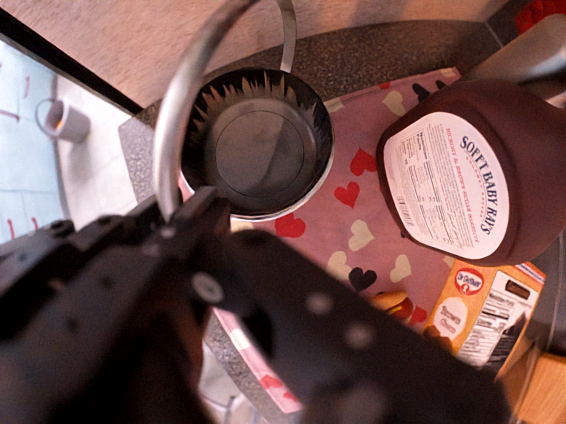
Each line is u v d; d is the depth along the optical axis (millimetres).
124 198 1118
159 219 75
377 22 201
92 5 64
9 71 521
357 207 200
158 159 52
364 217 201
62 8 50
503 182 62
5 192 564
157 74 165
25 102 728
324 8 161
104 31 89
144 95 183
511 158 55
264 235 50
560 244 202
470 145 76
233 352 202
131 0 80
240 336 201
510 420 207
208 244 55
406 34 200
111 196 1118
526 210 52
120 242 53
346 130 200
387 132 162
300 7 153
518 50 68
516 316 141
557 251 203
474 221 86
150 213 68
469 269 173
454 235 106
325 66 200
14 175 643
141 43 121
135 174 200
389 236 201
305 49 200
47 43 70
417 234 157
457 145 84
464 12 179
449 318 170
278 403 202
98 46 97
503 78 91
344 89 201
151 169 201
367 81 201
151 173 201
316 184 143
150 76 162
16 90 625
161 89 189
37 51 63
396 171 153
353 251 201
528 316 141
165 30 122
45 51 71
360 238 201
